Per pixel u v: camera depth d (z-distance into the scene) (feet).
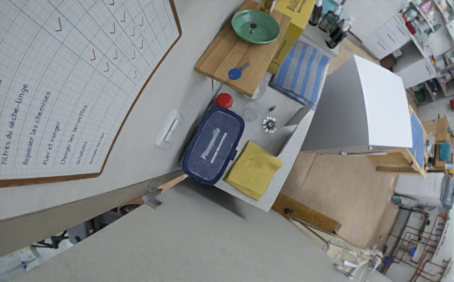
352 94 2.419
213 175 1.639
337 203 4.694
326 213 4.674
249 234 1.630
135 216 0.868
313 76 2.045
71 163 0.373
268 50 0.983
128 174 0.869
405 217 4.037
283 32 0.997
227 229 1.482
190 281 0.588
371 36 4.130
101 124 0.447
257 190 1.972
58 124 0.281
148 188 1.295
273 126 2.055
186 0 0.498
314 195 4.727
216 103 1.915
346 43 5.173
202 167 1.645
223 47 0.984
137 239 0.684
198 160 1.650
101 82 0.364
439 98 2.956
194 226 1.197
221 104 1.888
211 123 1.676
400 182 4.374
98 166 0.518
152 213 1.028
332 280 1.085
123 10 0.280
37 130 0.222
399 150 2.749
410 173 2.946
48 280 0.186
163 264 0.616
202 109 1.847
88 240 0.465
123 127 0.626
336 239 2.496
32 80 0.165
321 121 3.610
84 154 0.420
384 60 4.719
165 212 1.157
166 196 1.477
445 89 2.279
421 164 2.344
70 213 0.442
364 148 2.864
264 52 0.982
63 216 0.403
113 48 0.335
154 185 1.414
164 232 0.892
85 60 0.275
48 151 0.273
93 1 0.191
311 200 4.716
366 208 4.653
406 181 4.019
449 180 1.666
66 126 0.310
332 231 4.601
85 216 0.552
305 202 4.713
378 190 4.697
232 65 0.974
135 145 0.803
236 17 0.929
